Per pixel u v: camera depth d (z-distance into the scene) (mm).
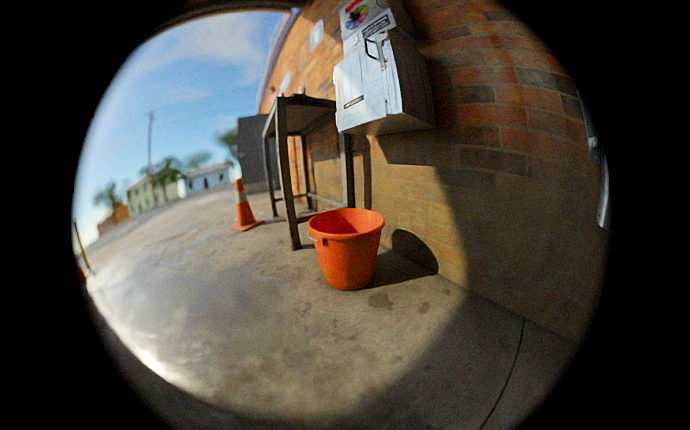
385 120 426
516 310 256
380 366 277
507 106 188
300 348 338
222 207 2372
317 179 1418
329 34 636
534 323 165
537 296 186
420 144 522
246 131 2807
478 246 413
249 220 1277
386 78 323
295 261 770
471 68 213
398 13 190
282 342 351
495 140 275
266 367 263
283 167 719
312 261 767
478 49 139
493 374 128
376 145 721
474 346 242
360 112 462
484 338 249
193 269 641
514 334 193
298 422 128
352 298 527
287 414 145
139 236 1173
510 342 180
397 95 323
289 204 792
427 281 558
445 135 422
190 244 956
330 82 856
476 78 223
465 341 272
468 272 456
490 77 179
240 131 2740
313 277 650
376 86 364
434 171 509
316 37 762
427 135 482
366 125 499
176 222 1748
